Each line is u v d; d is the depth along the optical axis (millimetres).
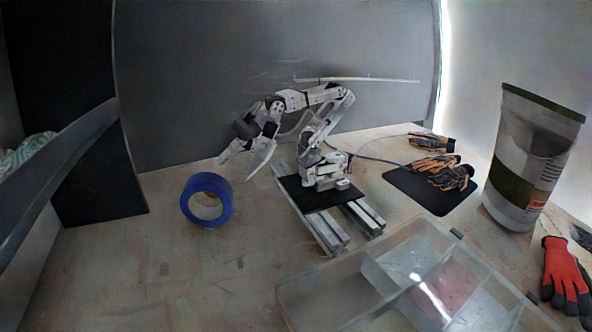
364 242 437
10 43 144
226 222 503
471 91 955
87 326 186
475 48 822
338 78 846
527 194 313
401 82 1047
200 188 438
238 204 565
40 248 262
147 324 244
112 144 408
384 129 1065
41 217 304
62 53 250
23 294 147
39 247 259
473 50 841
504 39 608
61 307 189
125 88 573
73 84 300
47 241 303
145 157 700
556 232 278
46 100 266
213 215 490
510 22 522
